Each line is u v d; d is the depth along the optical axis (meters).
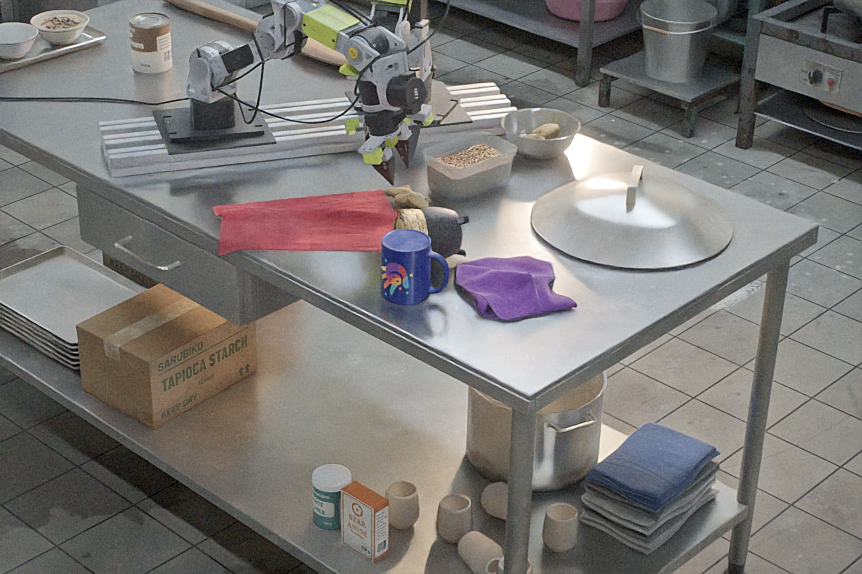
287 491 3.305
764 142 5.280
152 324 3.528
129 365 3.450
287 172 3.152
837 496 3.650
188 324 3.532
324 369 3.701
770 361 3.121
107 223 3.160
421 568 3.103
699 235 2.892
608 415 3.915
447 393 3.623
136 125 3.233
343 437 3.471
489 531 3.203
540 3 5.934
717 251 2.885
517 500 2.646
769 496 3.647
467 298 2.744
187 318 3.553
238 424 3.507
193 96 3.166
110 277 3.907
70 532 3.501
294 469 3.370
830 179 5.051
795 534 3.531
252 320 2.989
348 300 2.733
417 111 2.897
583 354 2.597
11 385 3.989
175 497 3.612
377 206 3.030
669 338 4.224
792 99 5.267
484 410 3.266
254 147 3.175
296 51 3.010
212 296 2.998
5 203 4.829
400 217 2.811
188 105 3.422
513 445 2.602
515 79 5.704
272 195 3.066
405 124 3.005
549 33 5.676
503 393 2.533
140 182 3.105
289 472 3.361
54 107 3.403
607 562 3.126
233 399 3.590
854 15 4.923
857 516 3.589
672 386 4.028
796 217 3.019
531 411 2.512
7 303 3.803
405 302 2.718
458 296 2.750
